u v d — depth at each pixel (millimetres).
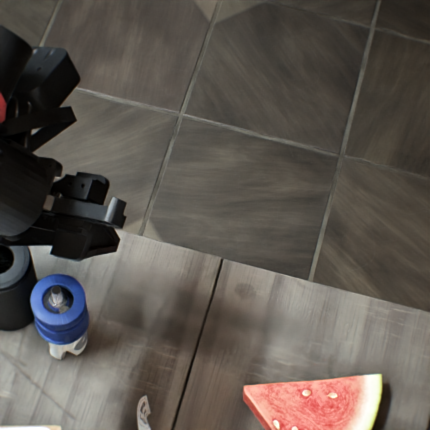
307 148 2020
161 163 1993
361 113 2055
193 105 2051
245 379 1009
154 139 2015
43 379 1003
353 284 1897
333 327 1035
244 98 2062
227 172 1989
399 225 1951
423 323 1039
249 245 1925
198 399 999
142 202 1956
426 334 1034
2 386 998
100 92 2058
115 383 1003
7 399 993
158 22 2136
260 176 1987
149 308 1038
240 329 1031
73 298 950
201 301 1043
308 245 1928
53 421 985
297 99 2064
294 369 1015
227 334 1028
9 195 766
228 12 2151
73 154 1996
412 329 1036
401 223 1953
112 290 1045
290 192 1974
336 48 2120
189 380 1007
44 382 1001
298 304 1044
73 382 1002
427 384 1011
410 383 1011
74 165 1986
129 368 1010
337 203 1967
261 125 2036
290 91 2072
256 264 1909
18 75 744
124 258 1060
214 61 2098
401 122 2049
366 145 2024
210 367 1013
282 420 971
